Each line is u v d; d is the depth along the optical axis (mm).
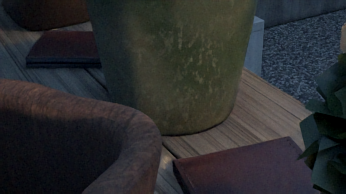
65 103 131
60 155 136
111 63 419
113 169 106
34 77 541
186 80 403
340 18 3880
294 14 3810
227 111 453
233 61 417
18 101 138
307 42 3460
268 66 3136
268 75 3030
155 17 369
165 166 402
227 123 456
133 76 409
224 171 374
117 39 395
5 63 574
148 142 114
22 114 139
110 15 385
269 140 408
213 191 354
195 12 367
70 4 652
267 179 364
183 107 419
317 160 214
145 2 362
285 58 3236
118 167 106
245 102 488
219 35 387
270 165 379
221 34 388
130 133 119
